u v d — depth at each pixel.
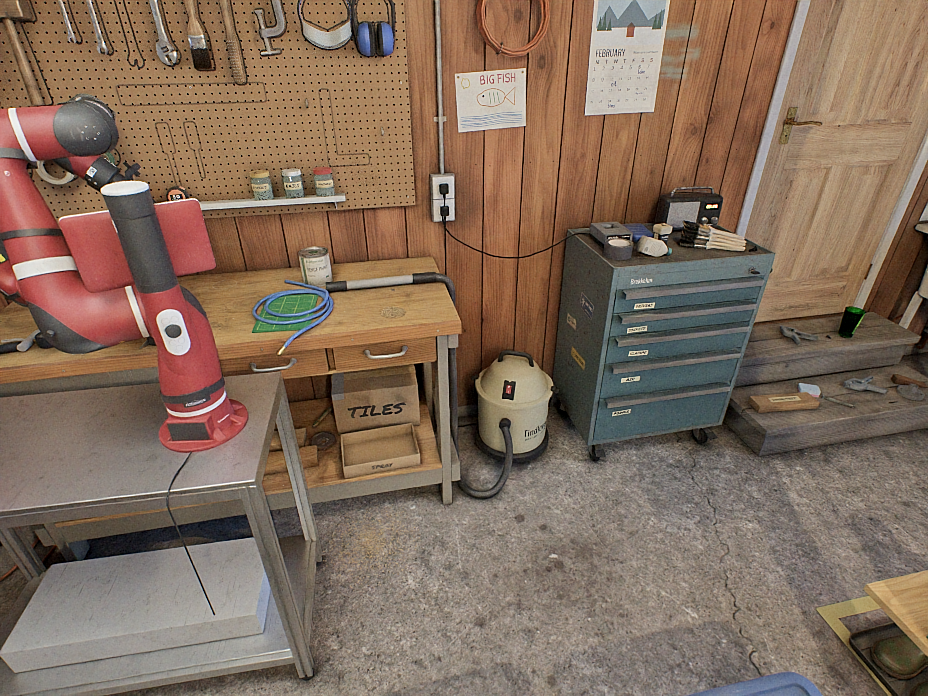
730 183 2.366
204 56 1.669
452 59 1.878
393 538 2.070
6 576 1.928
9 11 1.499
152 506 1.167
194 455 1.247
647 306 2.020
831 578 1.907
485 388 2.285
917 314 3.058
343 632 1.744
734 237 2.048
